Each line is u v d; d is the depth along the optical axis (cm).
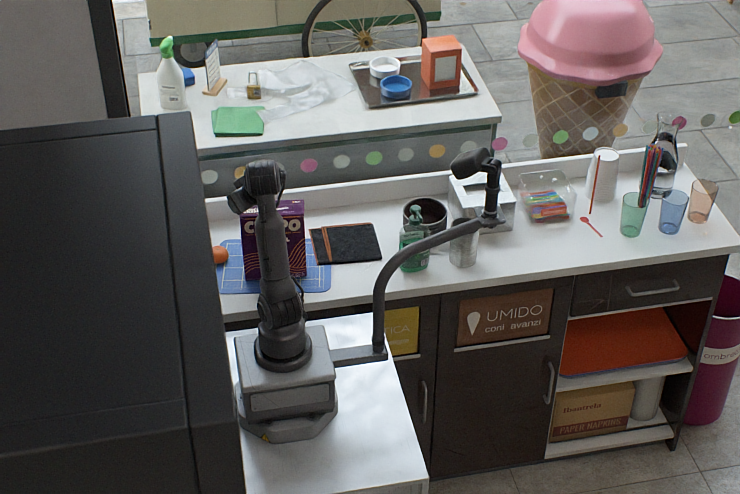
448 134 352.1
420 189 312.6
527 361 314.2
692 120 516.9
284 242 227.0
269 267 226.7
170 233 134.9
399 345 299.2
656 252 296.4
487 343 306.1
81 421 111.2
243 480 118.0
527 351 311.5
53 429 110.3
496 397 321.3
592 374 329.6
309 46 506.8
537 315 303.4
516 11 599.4
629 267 298.7
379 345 244.1
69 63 268.4
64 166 145.5
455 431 327.2
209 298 125.8
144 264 130.2
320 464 243.2
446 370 309.2
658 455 359.8
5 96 270.3
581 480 351.4
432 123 348.2
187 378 116.0
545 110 387.2
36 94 271.7
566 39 363.4
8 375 116.0
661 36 579.9
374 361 246.3
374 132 345.4
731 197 470.2
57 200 139.7
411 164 356.6
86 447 109.5
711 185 476.8
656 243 299.4
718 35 581.6
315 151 345.2
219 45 566.1
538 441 339.0
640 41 365.4
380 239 299.1
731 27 589.0
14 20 258.4
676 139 504.3
